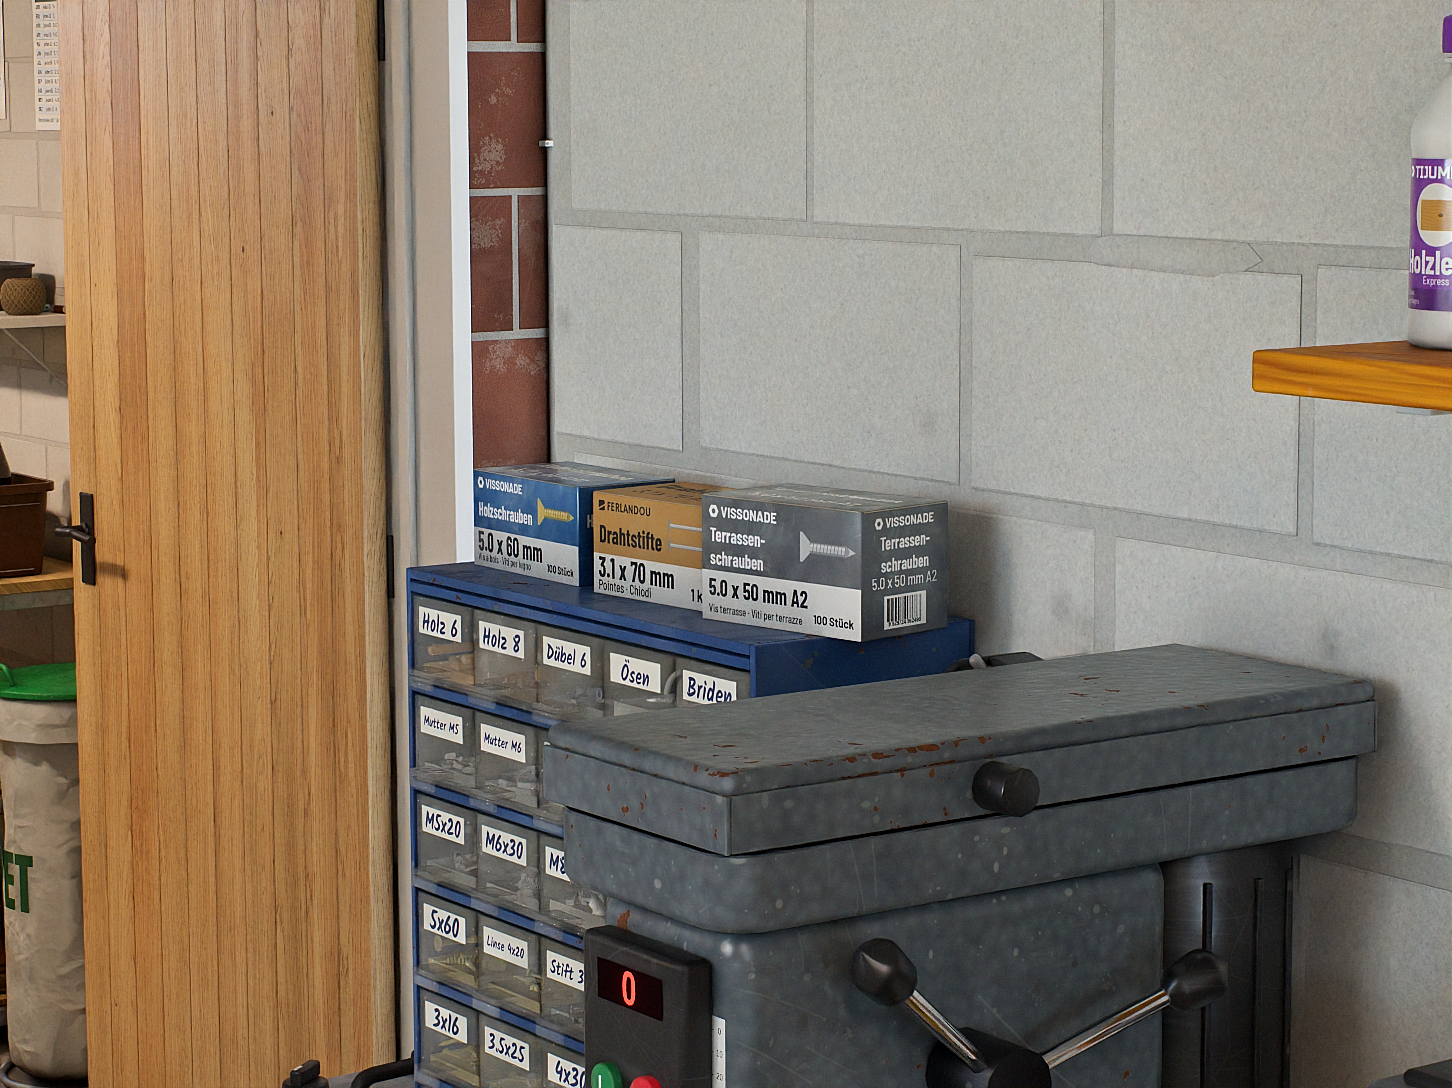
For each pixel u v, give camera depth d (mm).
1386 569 1628
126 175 5379
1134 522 1773
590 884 1500
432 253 4753
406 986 4981
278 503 5077
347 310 4871
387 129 4829
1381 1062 1655
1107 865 1534
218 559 5241
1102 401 1784
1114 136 1761
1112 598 1792
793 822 1427
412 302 4807
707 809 1417
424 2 4717
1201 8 1700
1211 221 1706
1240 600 1711
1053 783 1508
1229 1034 1617
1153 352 1749
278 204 5004
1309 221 1650
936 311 1892
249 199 5071
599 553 1984
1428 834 1618
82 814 5693
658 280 2116
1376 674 1637
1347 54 1621
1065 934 1543
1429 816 1616
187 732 5369
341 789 4997
